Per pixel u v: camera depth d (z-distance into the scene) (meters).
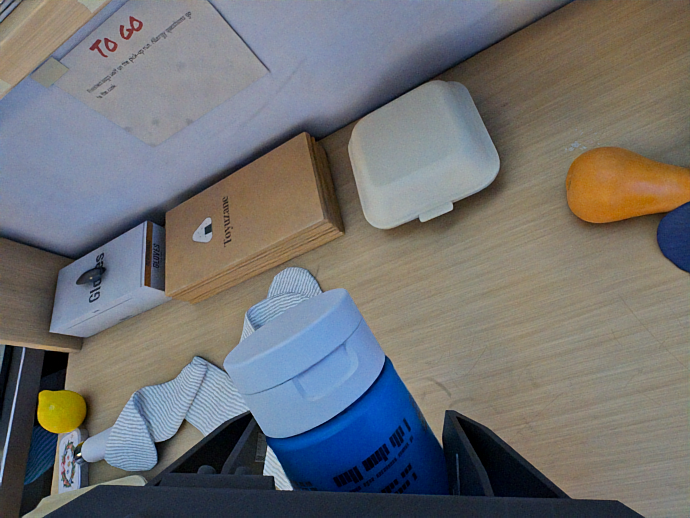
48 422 0.581
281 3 0.412
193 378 0.518
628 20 0.423
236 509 0.072
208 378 0.527
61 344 0.666
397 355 0.422
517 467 0.118
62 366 1.260
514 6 0.462
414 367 0.409
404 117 0.424
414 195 0.407
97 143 0.525
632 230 0.357
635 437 0.310
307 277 0.505
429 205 0.413
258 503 0.073
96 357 0.665
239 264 0.522
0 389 0.754
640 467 0.303
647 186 0.317
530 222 0.402
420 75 0.524
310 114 0.548
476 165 0.387
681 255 0.332
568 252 0.376
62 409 0.587
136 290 0.575
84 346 0.691
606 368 0.333
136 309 0.629
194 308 0.592
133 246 0.611
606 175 0.320
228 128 0.543
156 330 0.616
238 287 0.564
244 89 0.494
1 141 0.496
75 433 0.603
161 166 0.582
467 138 0.383
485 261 0.410
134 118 0.498
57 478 0.612
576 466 0.321
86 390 0.649
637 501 0.298
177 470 0.117
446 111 0.401
